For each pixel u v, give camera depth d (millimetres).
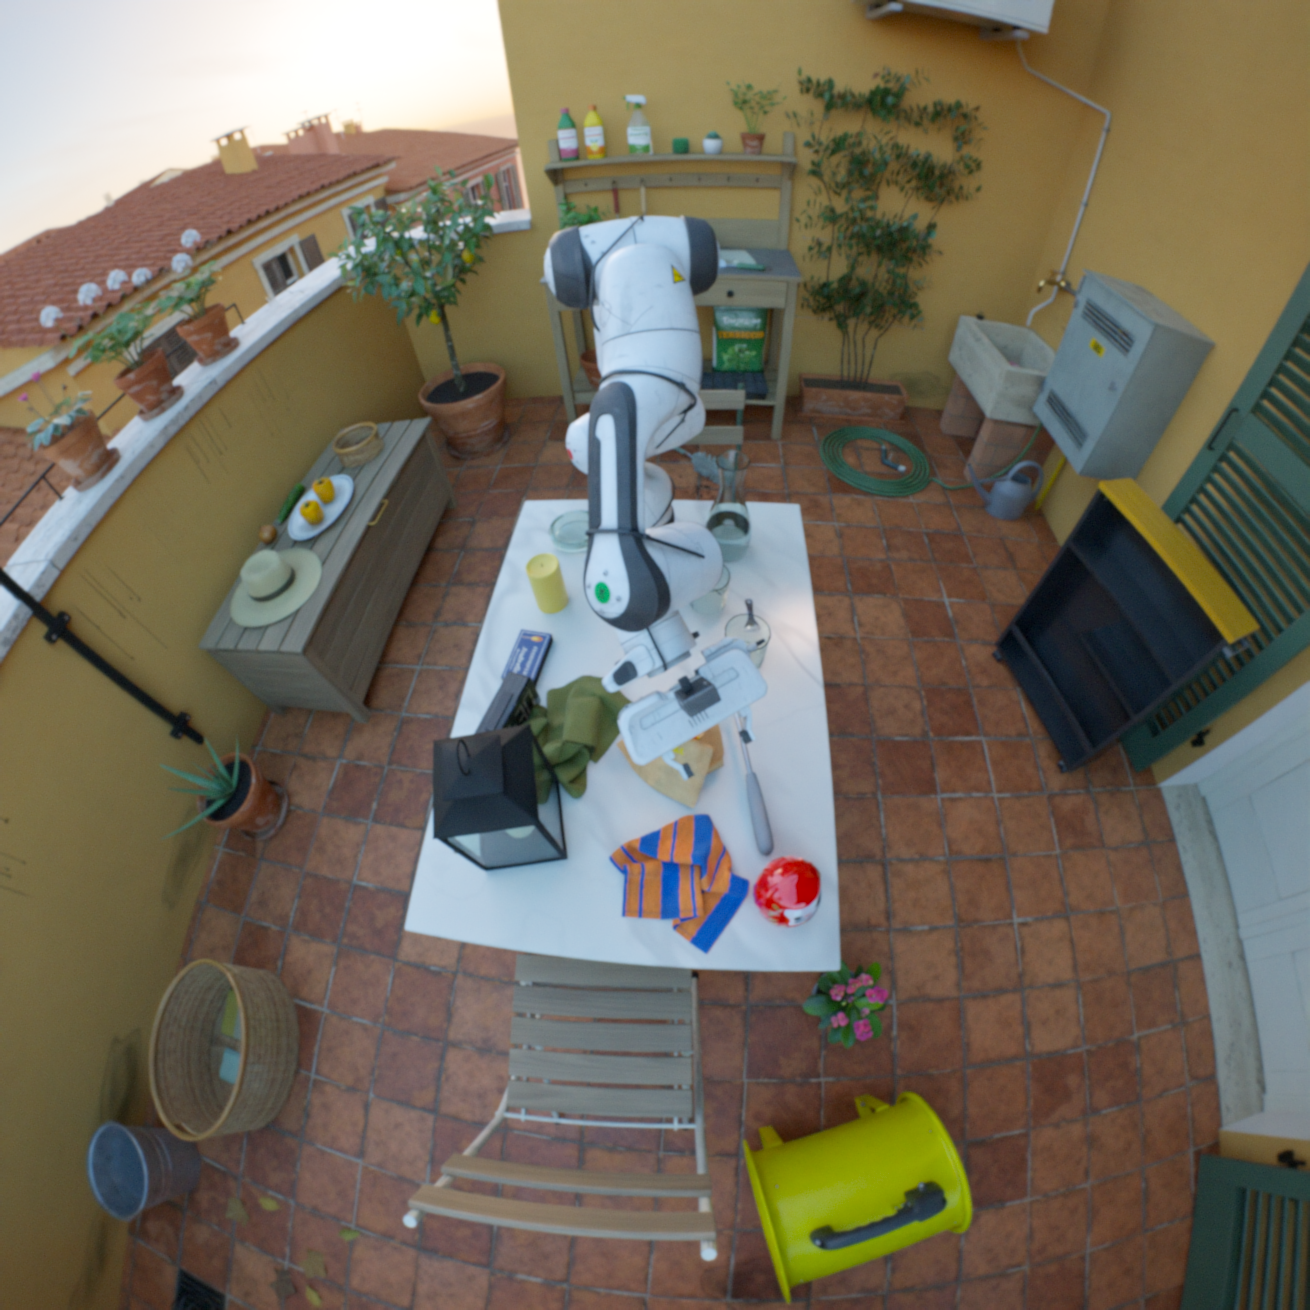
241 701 1742
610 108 1712
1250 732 1124
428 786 1682
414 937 1407
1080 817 1462
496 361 2839
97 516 1071
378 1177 1006
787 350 2224
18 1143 587
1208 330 1105
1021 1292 707
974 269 2102
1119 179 1284
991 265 2062
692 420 876
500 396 2512
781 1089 1141
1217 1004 1029
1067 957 1227
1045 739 1633
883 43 1339
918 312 2171
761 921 749
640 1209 980
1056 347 1997
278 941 1384
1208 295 1063
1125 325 1262
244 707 1758
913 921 1358
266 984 1220
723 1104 1130
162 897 1302
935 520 2262
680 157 1774
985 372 2036
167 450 1306
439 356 2808
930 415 2773
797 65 1485
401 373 2672
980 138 1577
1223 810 1317
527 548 1215
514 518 2394
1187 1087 918
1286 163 615
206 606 1555
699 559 595
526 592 1138
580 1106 815
